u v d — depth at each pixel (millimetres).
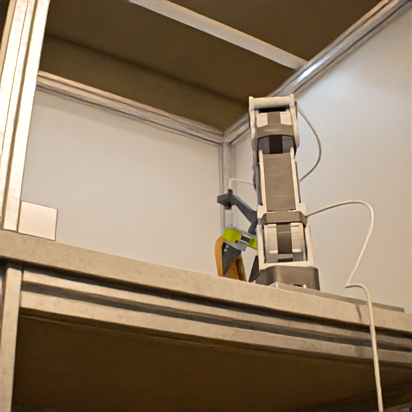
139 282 650
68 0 2303
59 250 615
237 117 2859
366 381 1160
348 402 1306
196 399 1276
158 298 667
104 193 1752
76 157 1747
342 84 1646
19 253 590
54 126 1746
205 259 1854
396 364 838
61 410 1398
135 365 985
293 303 753
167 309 674
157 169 1886
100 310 625
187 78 2751
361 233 1468
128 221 1760
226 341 695
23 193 1616
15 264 595
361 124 1550
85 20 2405
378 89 1523
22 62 685
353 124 1576
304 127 1749
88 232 1678
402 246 1350
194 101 2753
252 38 1659
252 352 744
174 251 1805
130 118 1897
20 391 1200
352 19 2420
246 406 1372
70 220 1662
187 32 2486
